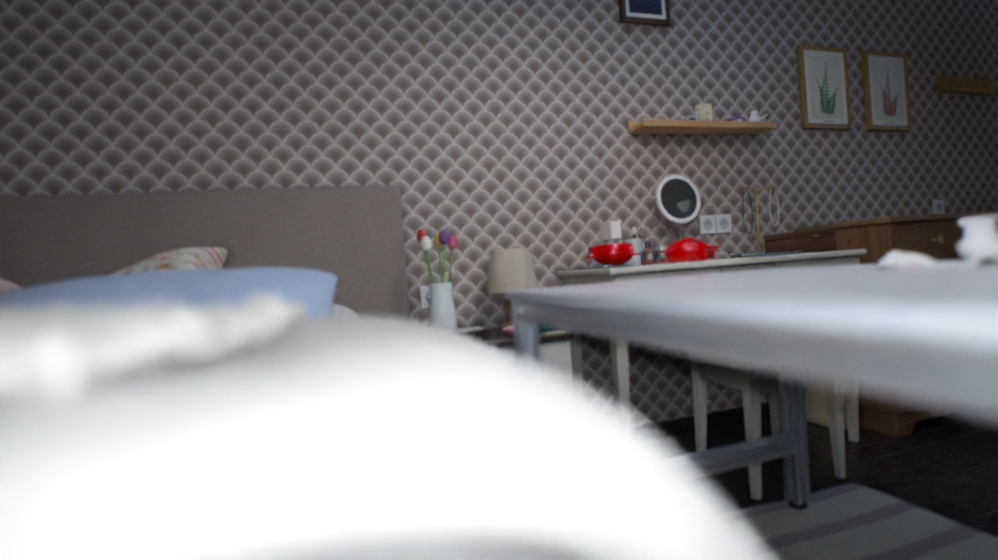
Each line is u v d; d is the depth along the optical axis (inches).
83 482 7.29
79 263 61.02
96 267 61.53
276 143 69.64
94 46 63.54
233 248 65.79
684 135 87.47
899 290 18.95
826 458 72.01
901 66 100.77
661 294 27.10
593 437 10.27
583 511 9.10
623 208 84.30
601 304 30.71
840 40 97.17
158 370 14.68
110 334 12.22
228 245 65.62
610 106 83.56
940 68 104.88
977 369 12.87
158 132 65.66
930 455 69.79
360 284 70.22
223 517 7.19
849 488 62.00
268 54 69.27
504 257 71.37
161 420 8.97
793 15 93.97
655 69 85.86
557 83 80.97
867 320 14.82
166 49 65.82
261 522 7.35
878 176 99.97
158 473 7.50
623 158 84.26
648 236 85.61
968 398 12.74
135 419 9.04
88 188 63.51
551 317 39.75
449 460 8.59
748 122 85.53
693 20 87.91
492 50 78.00
